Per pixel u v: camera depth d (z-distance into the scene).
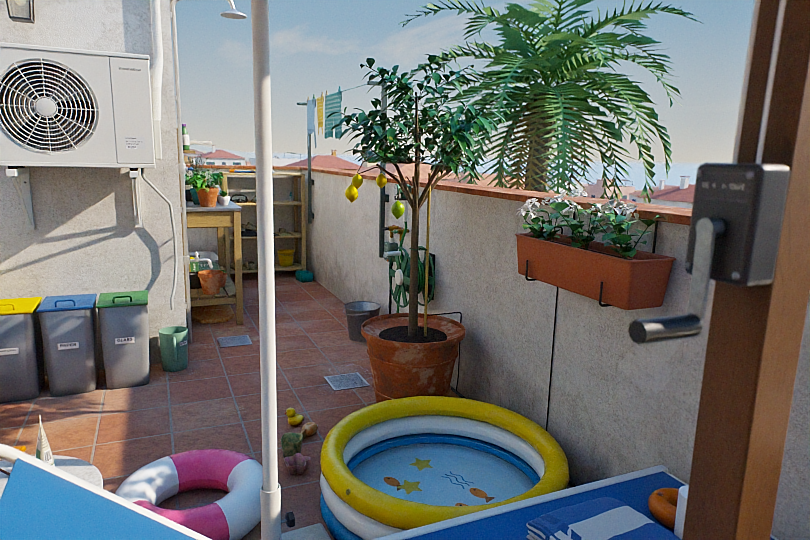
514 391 2.569
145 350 3.040
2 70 2.586
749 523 0.711
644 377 1.875
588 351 2.111
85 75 2.707
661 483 1.679
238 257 4.076
